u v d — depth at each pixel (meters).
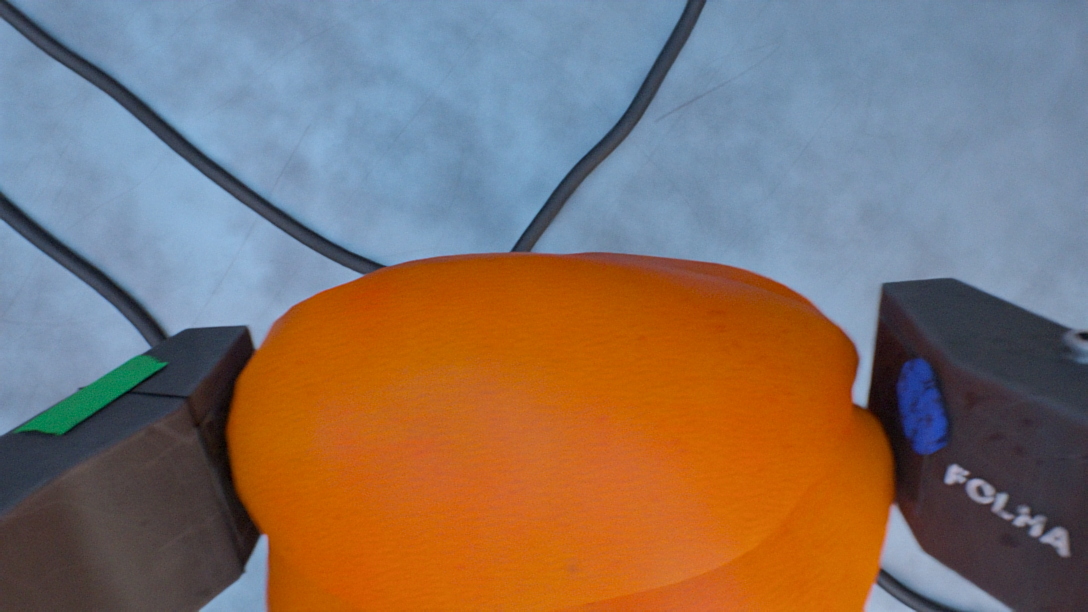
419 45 0.195
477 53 0.195
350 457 0.079
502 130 0.196
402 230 0.197
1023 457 0.072
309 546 0.081
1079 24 0.197
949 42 0.196
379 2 0.194
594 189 0.197
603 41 0.195
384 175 0.196
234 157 0.196
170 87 0.195
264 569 0.201
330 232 0.197
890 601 0.203
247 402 0.086
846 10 0.196
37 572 0.072
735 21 0.196
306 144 0.196
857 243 0.198
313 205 0.196
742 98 0.196
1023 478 0.073
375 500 0.078
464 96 0.196
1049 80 0.197
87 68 0.190
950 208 0.198
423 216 0.197
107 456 0.076
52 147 0.195
